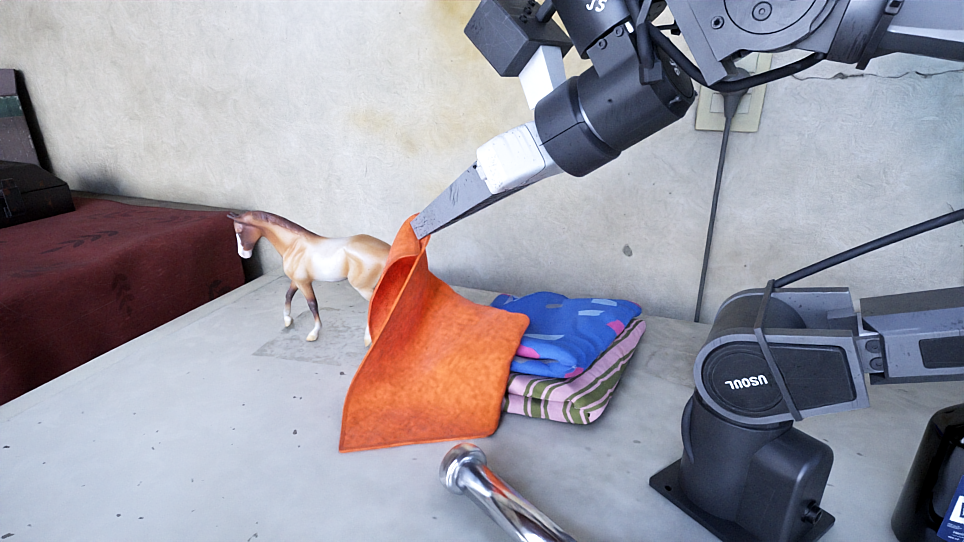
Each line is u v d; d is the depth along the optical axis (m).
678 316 0.795
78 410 0.493
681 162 0.717
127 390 0.522
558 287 0.847
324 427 0.470
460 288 0.760
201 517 0.378
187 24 0.918
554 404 0.479
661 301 0.796
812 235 0.693
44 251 0.787
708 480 0.367
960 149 0.608
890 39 0.251
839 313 0.338
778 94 0.651
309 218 0.974
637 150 0.732
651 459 0.432
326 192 0.940
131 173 1.096
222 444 0.449
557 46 0.372
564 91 0.344
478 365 0.493
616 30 0.309
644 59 0.292
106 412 0.490
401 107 0.832
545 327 0.573
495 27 0.349
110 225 0.898
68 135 1.122
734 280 0.748
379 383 0.500
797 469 0.325
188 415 0.486
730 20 0.271
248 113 0.939
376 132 0.863
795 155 0.667
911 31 0.244
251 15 0.868
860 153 0.643
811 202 0.680
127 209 0.983
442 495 0.397
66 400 0.507
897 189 0.643
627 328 0.605
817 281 0.710
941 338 0.276
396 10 0.780
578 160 0.353
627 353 0.557
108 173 1.120
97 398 0.510
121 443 0.450
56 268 0.708
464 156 0.824
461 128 0.810
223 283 0.949
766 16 0.262
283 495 0.397
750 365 0.315
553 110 0.347
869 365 0.300
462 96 0.791
